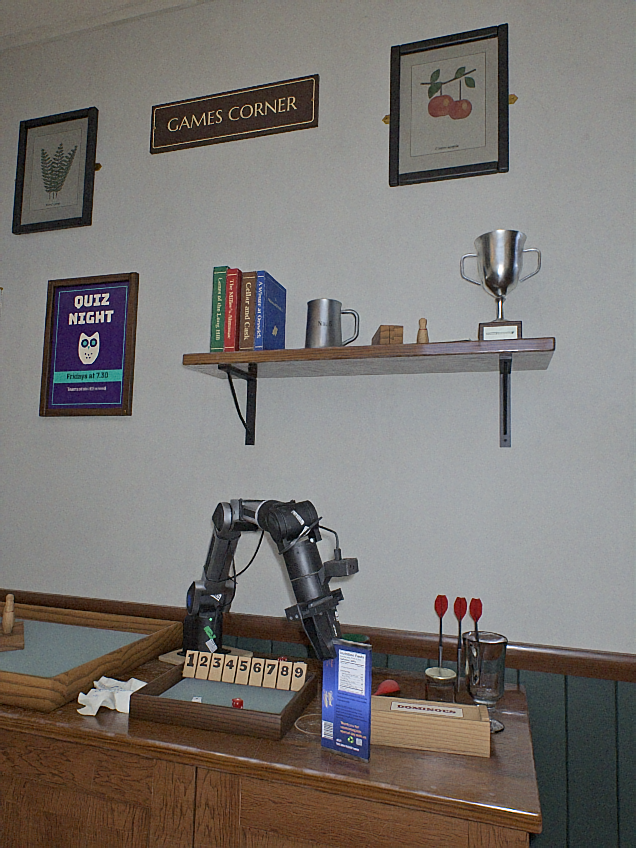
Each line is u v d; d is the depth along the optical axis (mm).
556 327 1280
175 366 1563
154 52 1681
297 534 940
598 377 1245
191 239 1585
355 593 1360
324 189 1479
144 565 1536
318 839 836
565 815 1188
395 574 1337
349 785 815
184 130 1610
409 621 1317
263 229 1521
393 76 1429
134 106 1684
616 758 1172
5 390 1732
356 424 1397
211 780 893
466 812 767
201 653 1164
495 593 1268
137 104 1682
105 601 1541
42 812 980
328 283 1452
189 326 1561
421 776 825
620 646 1187
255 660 1132
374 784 806
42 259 1735
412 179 1390
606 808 1168
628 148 1269
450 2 1423
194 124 1601
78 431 1639
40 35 1796
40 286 1728
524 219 1322
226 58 1604
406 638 1296
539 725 1218
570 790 1190
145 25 1699
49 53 1802
